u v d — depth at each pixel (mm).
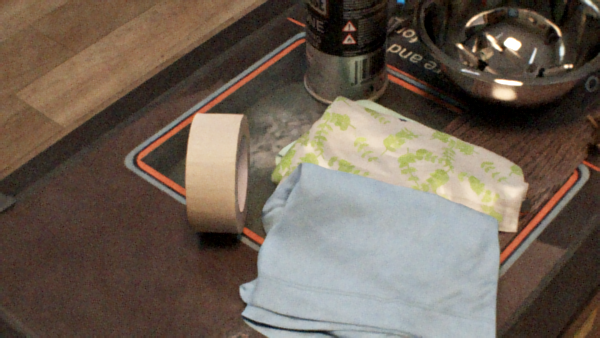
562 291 1010
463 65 1114
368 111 1135
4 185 1140
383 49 1193
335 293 978
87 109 2245
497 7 1274
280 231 1013
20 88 2306
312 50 1190
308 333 969
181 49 2398
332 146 1106
